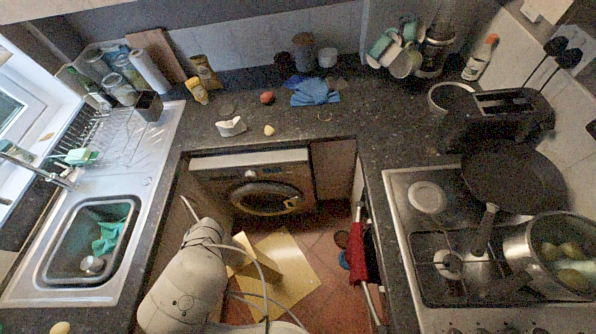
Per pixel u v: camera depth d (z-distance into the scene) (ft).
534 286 1.925
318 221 5.719
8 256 2.943
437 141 3.036
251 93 4.078
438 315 2.071
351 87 3.799
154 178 3.396
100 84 4.237
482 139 2.624
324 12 3.685
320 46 4.172
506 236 2.166
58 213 3.310
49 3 2.629
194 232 1.779
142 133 3.979
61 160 3.629
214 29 3.891
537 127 2.439
